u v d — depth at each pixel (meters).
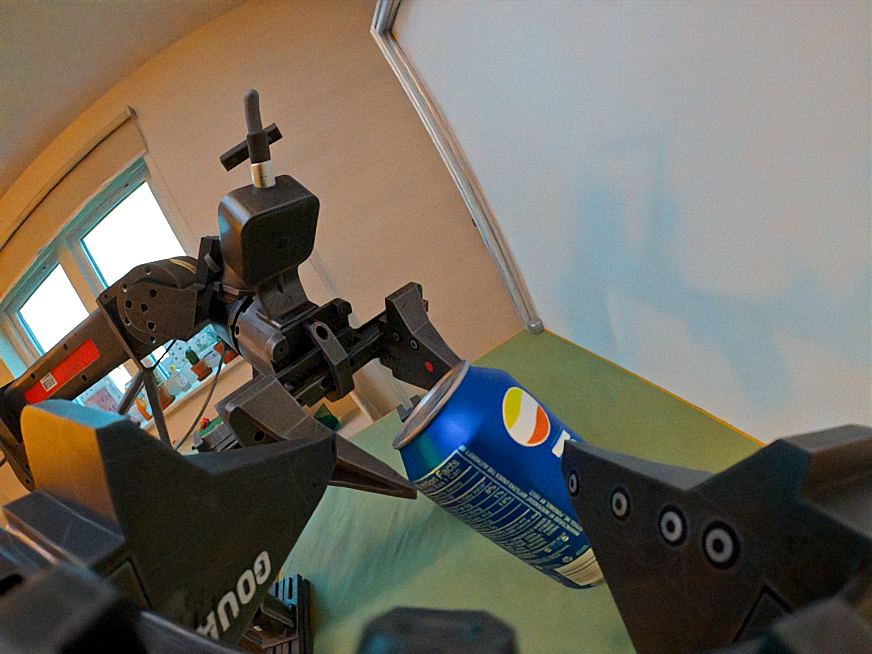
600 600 0.261
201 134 1.152
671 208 0.285
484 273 1.679
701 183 0.234
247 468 0.063
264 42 1.096
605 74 0.252
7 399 0.172
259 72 1.139
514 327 1.807
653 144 0.259
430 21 0.418
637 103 0.244
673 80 0.195
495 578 0.344
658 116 0.233
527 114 0.399
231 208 0.134
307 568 0.475
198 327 0.217
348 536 0.510
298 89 1.213
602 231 0.413
